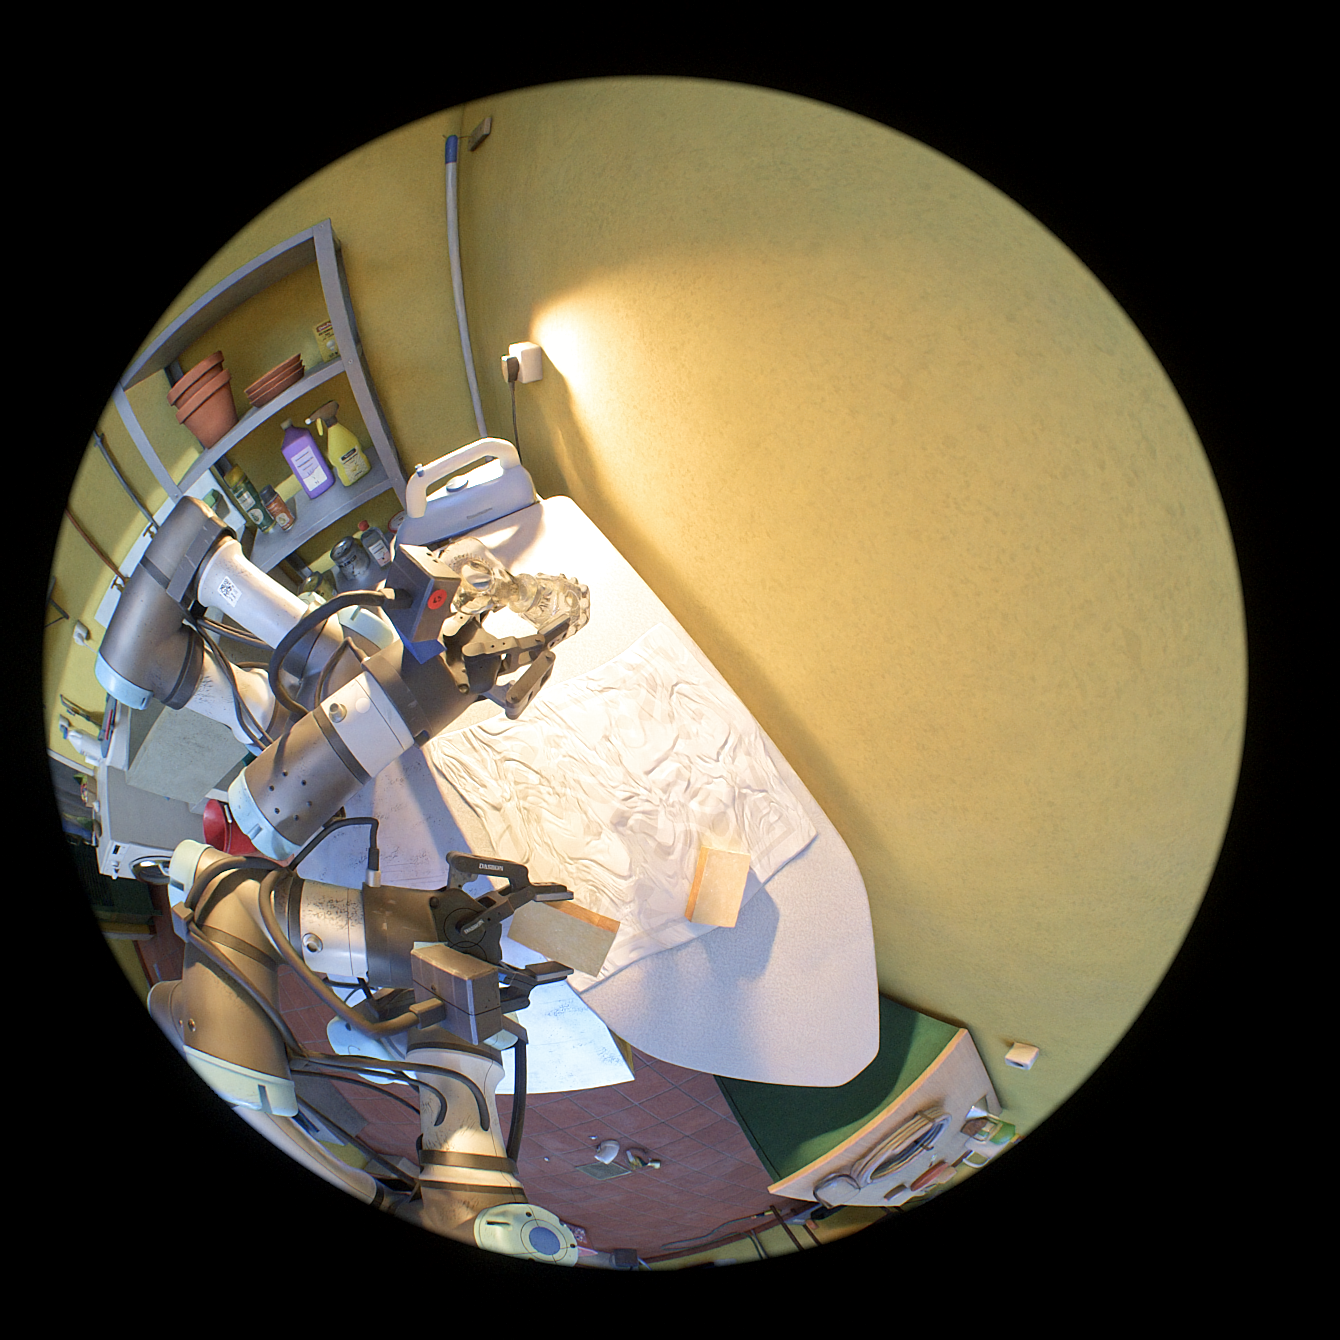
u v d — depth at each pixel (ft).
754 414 0.754
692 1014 0.850
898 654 0.789
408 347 1.707
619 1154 1.342
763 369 0.629
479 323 1.663
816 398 0.581
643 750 1.267
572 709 1.300
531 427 2.038
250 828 0.295
